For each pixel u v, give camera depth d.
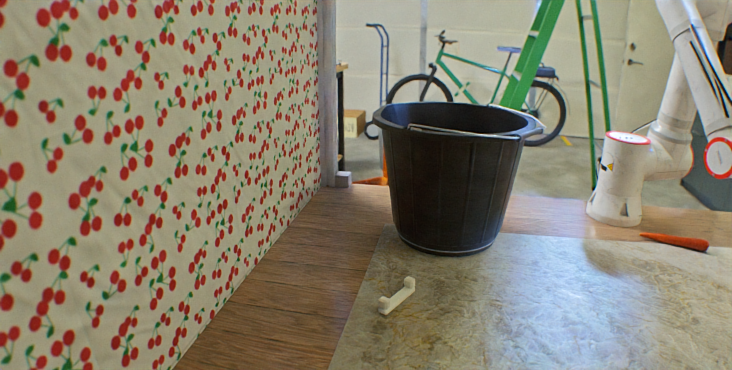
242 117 0.759
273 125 0.898
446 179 0.806
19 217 0.331
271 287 0.789
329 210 1.113
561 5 2.435
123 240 0.477
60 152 0.375
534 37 2.894
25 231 0.338
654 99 4.098
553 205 1.150
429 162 0.802
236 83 0.725
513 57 4.629
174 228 0.581
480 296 0.764
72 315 0.397
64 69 0.368
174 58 0.546
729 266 0.820
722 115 0.704
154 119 0.519
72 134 0.388
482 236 0.877
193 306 0.637
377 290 0.783
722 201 2.672
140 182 0.503
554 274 0.826
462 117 1.041
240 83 0.739
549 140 4.276
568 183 3.384
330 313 0.722
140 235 0.508
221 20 0.651
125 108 0.464
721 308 0.686
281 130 0.943
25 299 0.337
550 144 4.479
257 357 0.616
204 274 0.667
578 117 4.711
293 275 0.829
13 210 0.324
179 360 0.597
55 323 0.373
